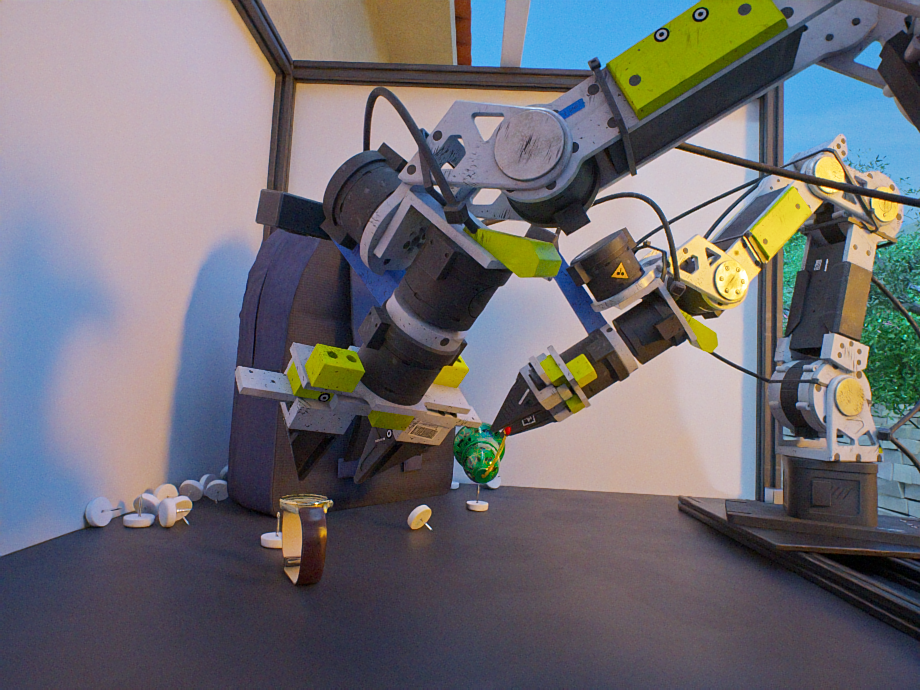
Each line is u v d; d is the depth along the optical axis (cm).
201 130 82.0
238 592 44.7
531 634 39.7
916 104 31.5
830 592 52.5
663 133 36.9
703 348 62.5
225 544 57.6
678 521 80.9
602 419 105.5
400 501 84.8
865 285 68.5
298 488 70.9
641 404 105.5
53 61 53.4
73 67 56.0
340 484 75.8
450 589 47.9
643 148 37.6
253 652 34.9
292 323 71.1
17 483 51.6
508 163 35.3
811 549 58.2
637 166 39.2
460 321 39.3
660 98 33.0
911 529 64.1
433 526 70.1
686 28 32.8
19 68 49.5
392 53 283.9
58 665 32.1
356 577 49.7
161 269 73.4
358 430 75.6
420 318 40.0
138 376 69.5
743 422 104.6
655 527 76.2
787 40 32.8
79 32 56.6
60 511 57.3
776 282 103.6
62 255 55.8
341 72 109.2
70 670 31.6
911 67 30.7
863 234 69.6
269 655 34.6
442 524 71.4
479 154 36.4
